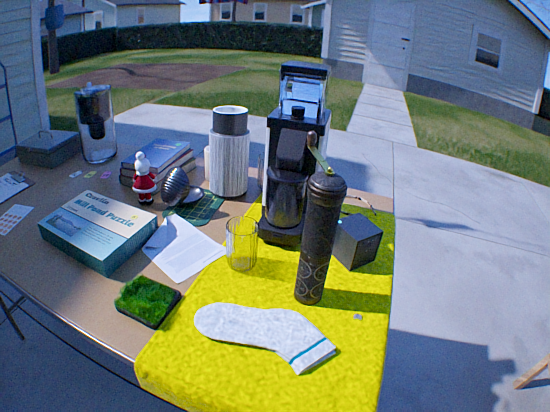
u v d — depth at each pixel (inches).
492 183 115.93
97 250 25.13
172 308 23.32
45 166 42.00
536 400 37.30
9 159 102.56
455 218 90.88
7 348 44.01
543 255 74.91
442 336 54.18
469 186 111.17
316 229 20.56
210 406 17.54
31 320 50.96
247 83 229.42
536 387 39.74
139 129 141.74
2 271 23.82
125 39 500.28
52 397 38.77
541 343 48.46
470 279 67.71
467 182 114.10
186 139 131.65
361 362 19.75
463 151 142.33
